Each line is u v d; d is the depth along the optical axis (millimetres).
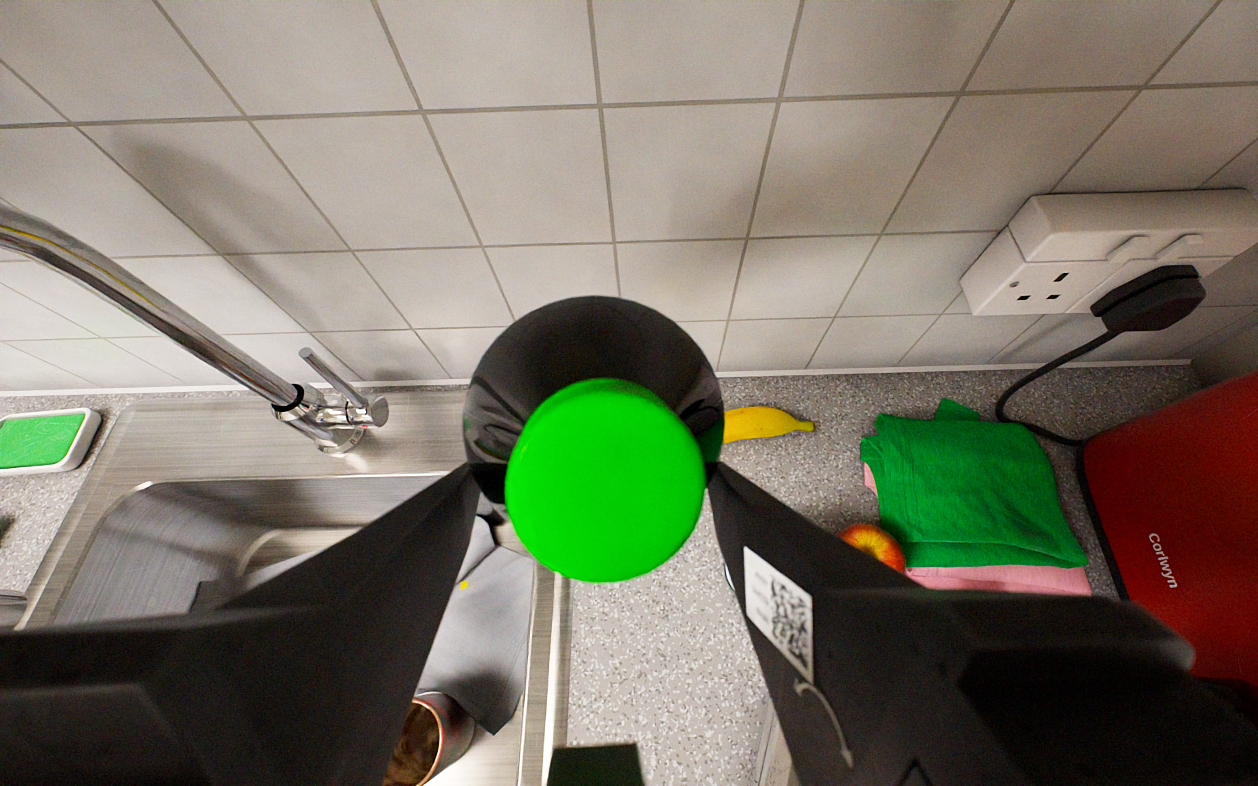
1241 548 326
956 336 469
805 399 511
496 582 587
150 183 298
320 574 73
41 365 486
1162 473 379
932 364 517
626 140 278
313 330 440
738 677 396
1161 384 509
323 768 66
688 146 282
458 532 107
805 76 247
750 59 240
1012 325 453
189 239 339
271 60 236
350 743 72
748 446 488
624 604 423
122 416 516
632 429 65
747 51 236
